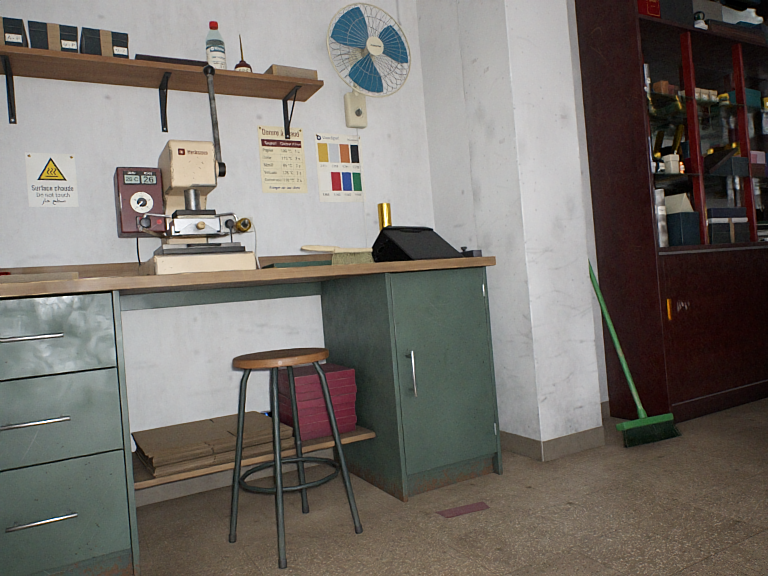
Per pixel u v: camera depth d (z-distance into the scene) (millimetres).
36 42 1966
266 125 2552
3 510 1483
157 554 1783
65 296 1572
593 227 3031
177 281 1674
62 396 1558
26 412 1517
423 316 2116
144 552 1806
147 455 1928
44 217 2130
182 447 1896
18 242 2088
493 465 2278
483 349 2239
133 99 2295
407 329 2081
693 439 2509
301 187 2614
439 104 2842
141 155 2300
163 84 2287
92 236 2203
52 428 1543
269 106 2562
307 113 2647
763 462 2155
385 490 2161
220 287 2228
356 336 2291
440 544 1693
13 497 1495
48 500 1531
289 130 2595
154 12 2349
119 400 1624
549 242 2444
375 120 2816
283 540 1630
